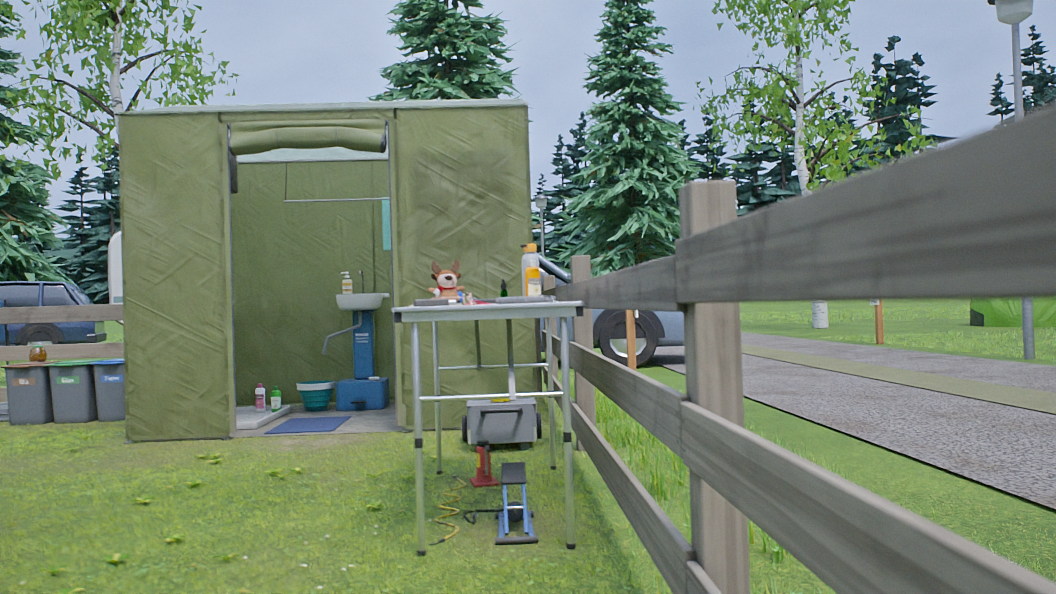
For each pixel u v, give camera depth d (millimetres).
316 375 5810
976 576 564
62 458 3936
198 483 3172
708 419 1276
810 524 866
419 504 2200
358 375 5589
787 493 933
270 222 5819
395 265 4407
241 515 2711
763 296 995
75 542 2449
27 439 4582
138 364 4339
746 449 1084
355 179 5851
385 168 5861
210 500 2881
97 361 5393
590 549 2214
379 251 5826
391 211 4412
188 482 3177
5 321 5847
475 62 19888
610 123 25770
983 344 9861
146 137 4363
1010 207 515
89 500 3008
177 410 4346
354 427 4636
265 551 2294
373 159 5841
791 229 894
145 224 4363
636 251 26322
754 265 1026
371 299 5429
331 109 4406
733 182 1444
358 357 5591
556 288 4388
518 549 2235
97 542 2442
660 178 24751
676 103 25943
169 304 4377
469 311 2193
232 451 3978
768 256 972
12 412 5218
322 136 4358
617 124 25973
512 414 3708
